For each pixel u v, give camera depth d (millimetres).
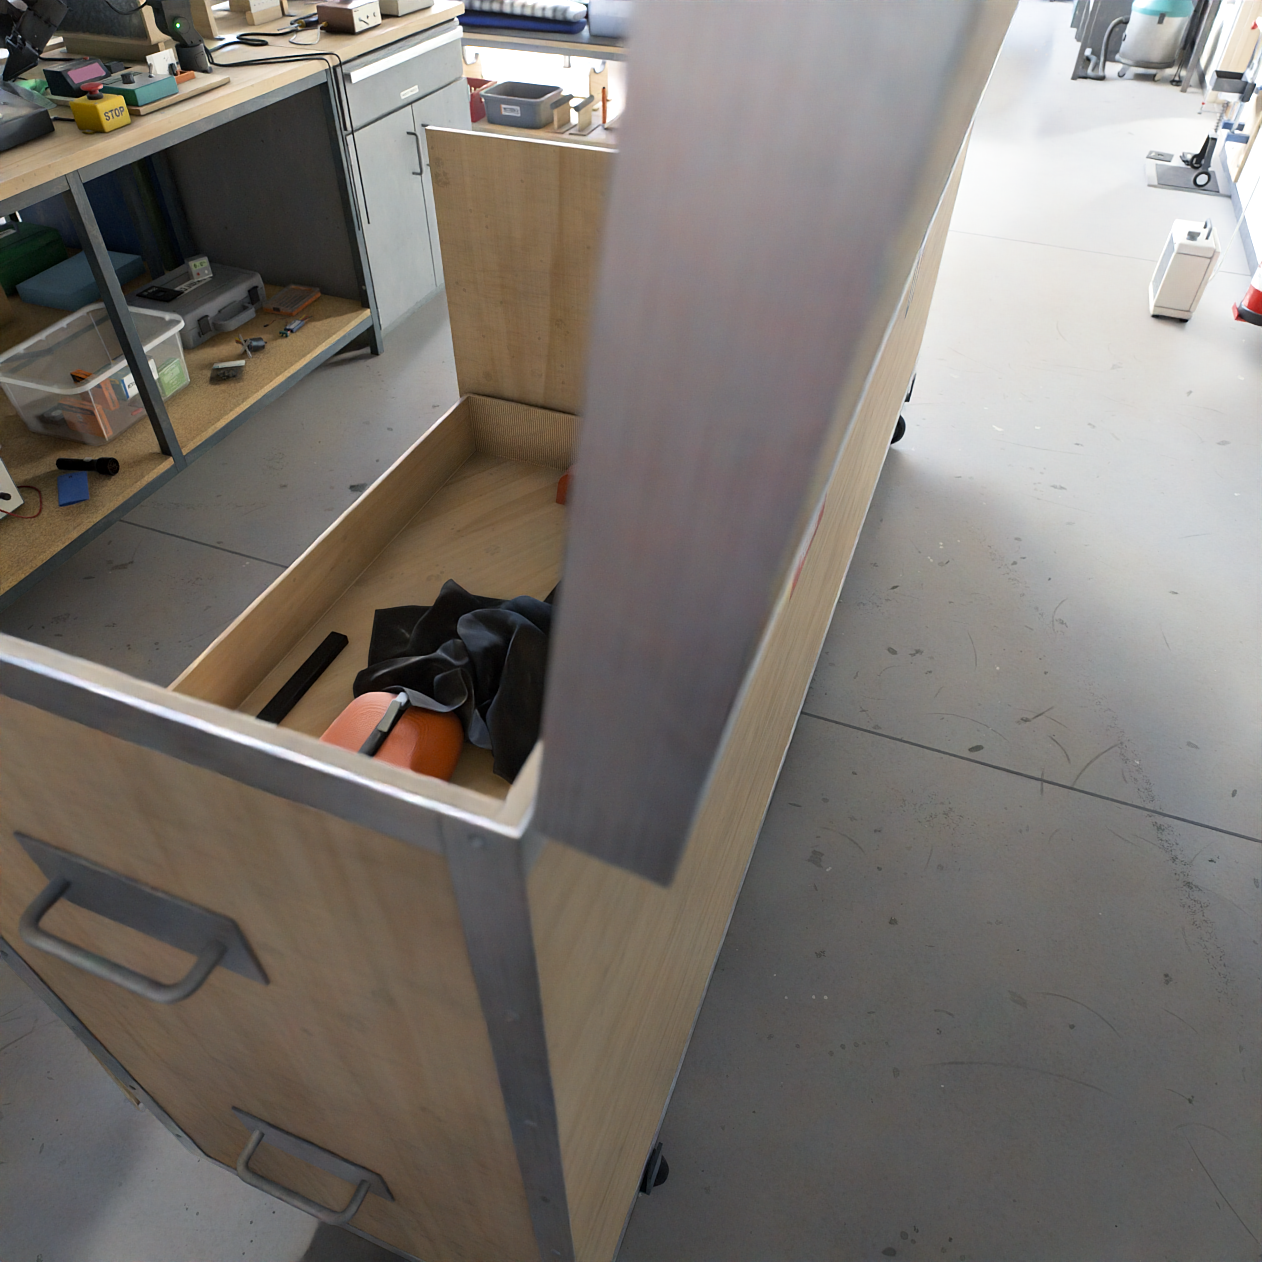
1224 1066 1314
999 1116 1265
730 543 196
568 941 425
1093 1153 1231
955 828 1603
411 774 329
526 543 1054
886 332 517
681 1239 1157
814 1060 1318
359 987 475
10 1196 1180
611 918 506
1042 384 2725
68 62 1941
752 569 199
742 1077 1300
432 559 1032
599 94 4260
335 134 2385
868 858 1559
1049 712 1798
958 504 2288
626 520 203
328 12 2391
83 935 612
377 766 331
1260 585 2078
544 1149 538
